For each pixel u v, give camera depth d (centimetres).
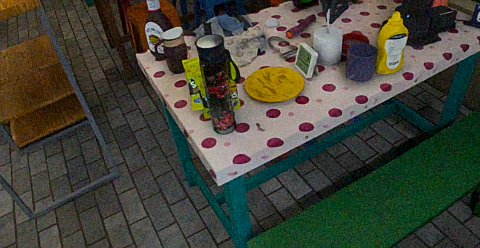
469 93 198.1
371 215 107.1
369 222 105.4
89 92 250.0
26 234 164.1
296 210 162.9
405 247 143.7
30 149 207.8
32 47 207.6
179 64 116.6
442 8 128.5
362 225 104.9
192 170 161.0
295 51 123.7
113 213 170.2
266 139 92.9
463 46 117.9
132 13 234.6
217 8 295.3
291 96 102.9
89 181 187.0
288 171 180.5
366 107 104.4
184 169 168.9
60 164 198.1
